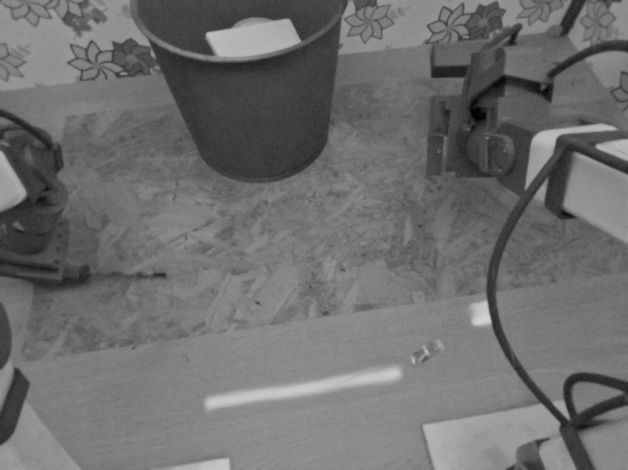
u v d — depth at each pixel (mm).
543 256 686
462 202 739
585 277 667
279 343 620
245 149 679
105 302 653
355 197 747
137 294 659
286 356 611
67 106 866
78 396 586
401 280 667
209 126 650
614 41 293
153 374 600
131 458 548
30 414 319
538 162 343
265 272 676
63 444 557
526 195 326
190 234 712
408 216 726
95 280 672
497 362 604
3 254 545
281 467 541
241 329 631
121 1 777
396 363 605
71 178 773
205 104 606
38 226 514
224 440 557
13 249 550
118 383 594
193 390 589
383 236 707
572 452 357
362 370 600
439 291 657
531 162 352
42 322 638
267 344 620
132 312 645
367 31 902
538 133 345
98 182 768
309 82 605
